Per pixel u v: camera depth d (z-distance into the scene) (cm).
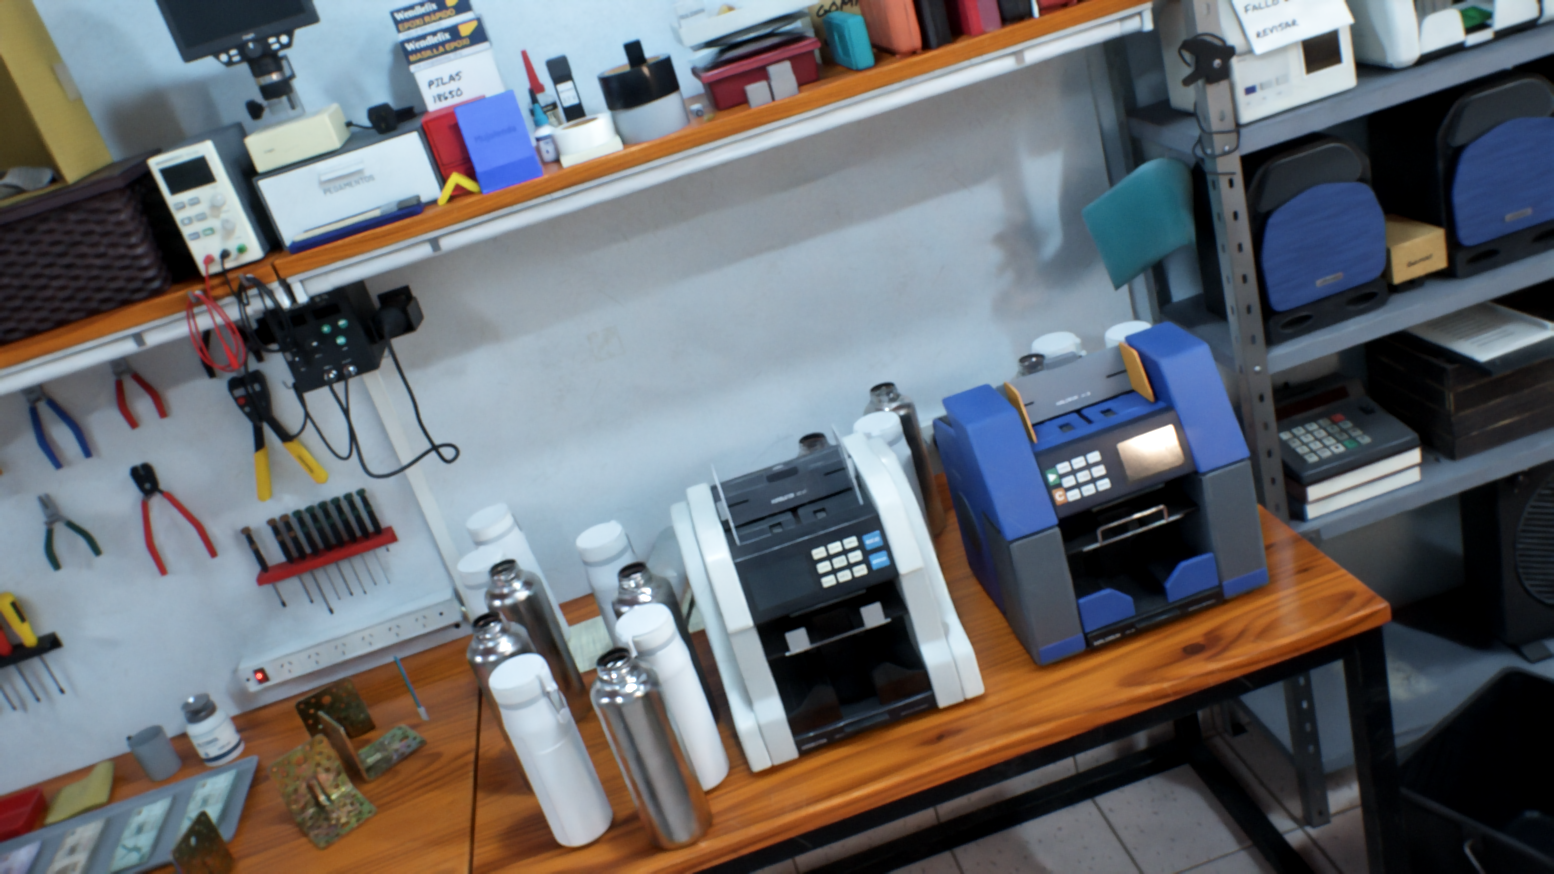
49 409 195.6
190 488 204.0
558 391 209.7
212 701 205.8
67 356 168.7
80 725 214.9
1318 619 163.5
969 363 221.7
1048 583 164.1
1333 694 242.5
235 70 185.4
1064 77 206.7
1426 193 200.4
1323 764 228.3
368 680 217.8
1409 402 222.2
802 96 172.2
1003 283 217.5
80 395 195.7
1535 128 192.8
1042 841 248.4
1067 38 178.2
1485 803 214.5
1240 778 249.0
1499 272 200.3
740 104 177.4
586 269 203.4
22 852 197.0
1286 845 225.7
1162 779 254.5
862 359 217.7
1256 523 167.1
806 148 203.0
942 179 209.0
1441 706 232.0
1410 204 205.5
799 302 211.9
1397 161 205.0
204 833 174.9
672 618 159.7
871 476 163.1
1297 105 185.0
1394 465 210.8
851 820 160.4
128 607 209.1
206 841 174.9
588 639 209.4
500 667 157.8
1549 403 214.0
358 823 180.3
